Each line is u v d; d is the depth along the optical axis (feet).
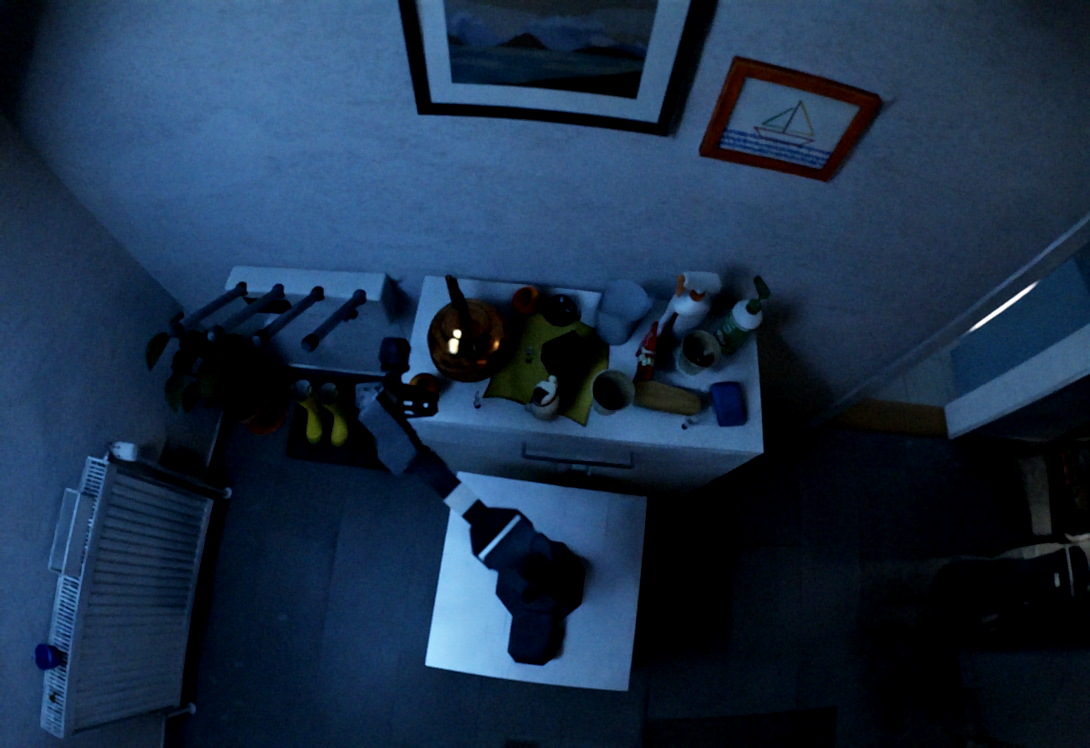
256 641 5.287
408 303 4.689
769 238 3.281
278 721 4.923
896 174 2.509
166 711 4.203
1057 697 3.249
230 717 4.875
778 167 2.612
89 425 3.799
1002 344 5.939
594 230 3.471
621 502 4.052
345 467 6.198
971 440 6.557
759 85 2.155
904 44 1.762
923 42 1.717
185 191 3.287
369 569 5.728
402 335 5.341
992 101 1.853
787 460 6.397
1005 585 5.637
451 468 5.145
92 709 3.132
